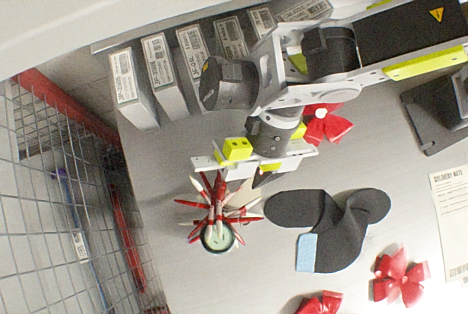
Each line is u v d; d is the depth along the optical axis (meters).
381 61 0.338
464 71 0.520
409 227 0.620
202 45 0.511
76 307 0.869
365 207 0.618
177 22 0.593
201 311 0.593
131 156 0.636
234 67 0.400
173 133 0.643
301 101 0.398
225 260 0.609
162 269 0.604
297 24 0.375
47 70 0.649
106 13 0.103
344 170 0.636
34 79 0.571
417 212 0.625
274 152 0.502
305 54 0.392
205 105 0.435
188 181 0.630
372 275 0.606
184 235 0.615
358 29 0.354
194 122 0.647
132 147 0.638
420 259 0.610
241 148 0.474
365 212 0.609
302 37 0.393
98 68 0.722
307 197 0.626
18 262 0.466
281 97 0.378
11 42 0.097
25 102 0.736
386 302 0.597
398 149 0.644
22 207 0.485
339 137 0.646
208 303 0.596
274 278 0.604
